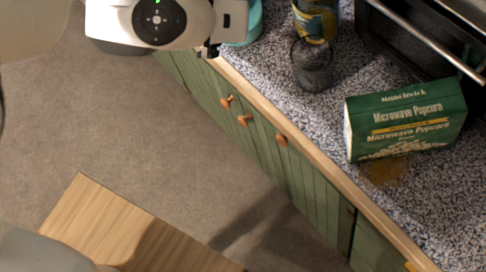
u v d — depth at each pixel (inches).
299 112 38.67
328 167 35.34
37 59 101.80
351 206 40.13
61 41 101.65
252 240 66.66
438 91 29.27
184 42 28.06
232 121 62.98
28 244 26.21
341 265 59.48
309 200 53.10
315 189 47.67
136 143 82.92
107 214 40.66
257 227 67.33
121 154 83.00
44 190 85.40
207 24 30.30
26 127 94.09
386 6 30.20
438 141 31.13
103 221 40.47
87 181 43.07
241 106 53.35
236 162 73.86
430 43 27.61
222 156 75.35
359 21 37.18
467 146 31.17
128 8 28.88
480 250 27.33
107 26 30.19
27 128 93.87
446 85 29.19
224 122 68.73
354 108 31.46
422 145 31.72
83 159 85.51
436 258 28.52
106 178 81.80
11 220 84.84
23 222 83.69
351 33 40.03
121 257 38.17
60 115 92.34
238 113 56.81
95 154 85.06
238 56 43.79
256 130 54.33
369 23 36.59
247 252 66.06
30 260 25.27
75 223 41.40
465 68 25.79
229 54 44.29
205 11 29.46
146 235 38.31
